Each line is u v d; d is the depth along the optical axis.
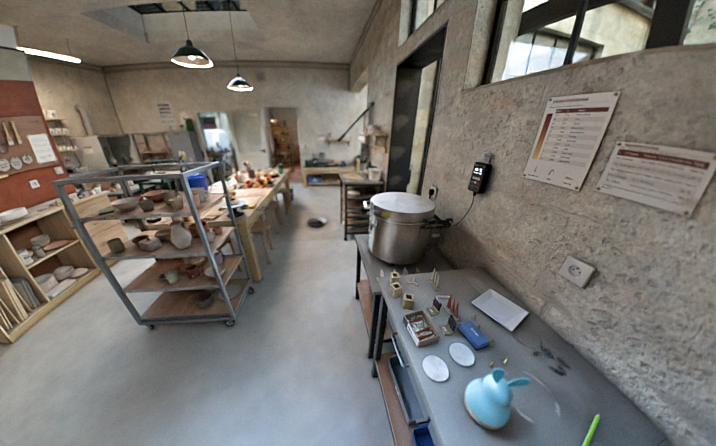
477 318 0.723
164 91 4.582
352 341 1.487
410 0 1.751
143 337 1.428
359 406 1.109
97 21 2.350
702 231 0.334
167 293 1.658
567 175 0.611
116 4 2.092
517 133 0.783
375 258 1.331
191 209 1.092
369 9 2.646
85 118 3.718
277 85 4.933
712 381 0.293
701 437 0.290
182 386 1.152
